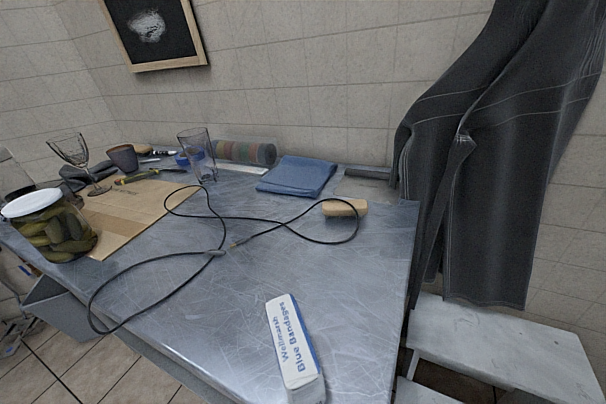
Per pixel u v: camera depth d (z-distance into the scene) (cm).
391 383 26.7
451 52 48.8
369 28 52.7
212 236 51.5
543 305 69.6
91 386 112.1
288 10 57.8
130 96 101.8
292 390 21.3
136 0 73.4
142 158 98.6
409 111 47.0
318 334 31.9
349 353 29.5
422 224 60.1
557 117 40.7
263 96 73.4
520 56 38.7
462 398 93.2
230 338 32.8
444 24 47.0
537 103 41.3
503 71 39.4
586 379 55.5
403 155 51.6
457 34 47.0
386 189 57.6
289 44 61.9
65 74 103.5
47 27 95.2
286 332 25.2
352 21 53.3
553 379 56.1
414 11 47.9
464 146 44.7
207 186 71.1
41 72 100.9
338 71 60.2
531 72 39.4
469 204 55.1
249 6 61.2
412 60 52.3
